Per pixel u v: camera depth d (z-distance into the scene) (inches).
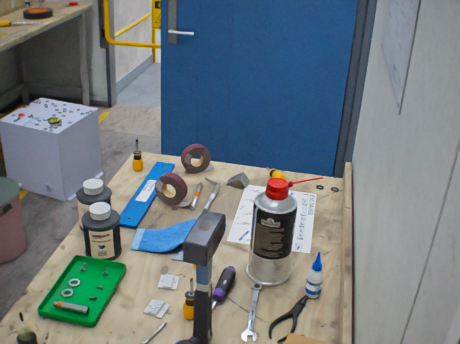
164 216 56.26
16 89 162.17
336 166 111.57
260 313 44.13
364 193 47.42
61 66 167.20
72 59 165.37
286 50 100.18
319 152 108.66
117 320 42.38
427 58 25.94
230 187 62.38
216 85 106.00
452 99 20.04
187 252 34.43
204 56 103.64
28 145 116.68
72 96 171.50
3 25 126.51
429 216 21.44
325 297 46.27
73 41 162.45
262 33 99.50
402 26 35.09
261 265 46.62
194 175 64.45
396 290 26.06
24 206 117.11
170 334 41.43
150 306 44.09
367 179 46.54
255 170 66.40
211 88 106.48
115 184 61.53
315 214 58.18
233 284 47.25
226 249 51.77
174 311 43.77
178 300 44.99
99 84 167.72
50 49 165.12
